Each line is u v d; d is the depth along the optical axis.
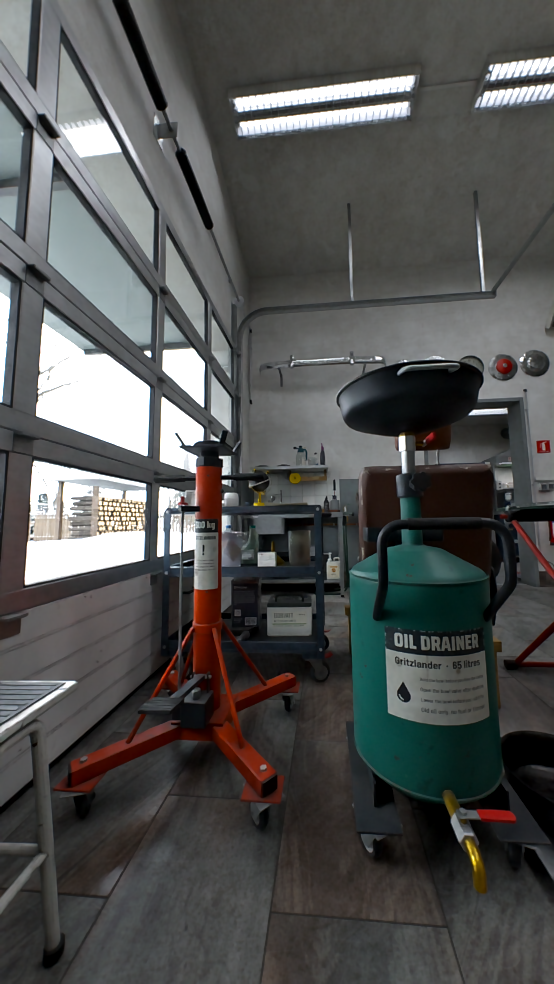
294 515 3.317
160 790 0.920
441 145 2.949
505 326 3.844
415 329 3.935
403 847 0.748
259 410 4.004
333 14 2.204
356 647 0.842
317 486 3.843
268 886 0.673
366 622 0.801
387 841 0.763
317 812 0.842
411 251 3.858
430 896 0.650
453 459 6.333
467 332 3.876
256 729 1.184
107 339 1.306
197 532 1.086
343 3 2.158
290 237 3.710
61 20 1.116
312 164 3.082
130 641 1.412
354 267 4.047
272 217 3.514
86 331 1.193
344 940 0.584
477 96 2.576
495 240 3.736
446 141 2.923
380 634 0.764
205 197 2.637
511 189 3.267
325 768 0.992
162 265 1.782
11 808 0.869
